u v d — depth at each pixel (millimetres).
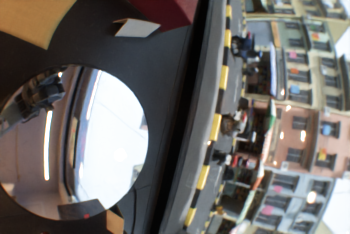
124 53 190
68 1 90
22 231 53
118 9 156
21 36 61
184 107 347
